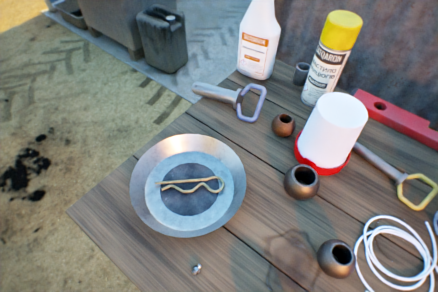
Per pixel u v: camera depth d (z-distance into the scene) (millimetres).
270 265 414
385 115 587
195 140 522
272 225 453
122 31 1954
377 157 518
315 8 1002
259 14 560
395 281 403
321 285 398
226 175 499
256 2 549
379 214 469
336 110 442
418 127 568
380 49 957
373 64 1004
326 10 992
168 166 508
